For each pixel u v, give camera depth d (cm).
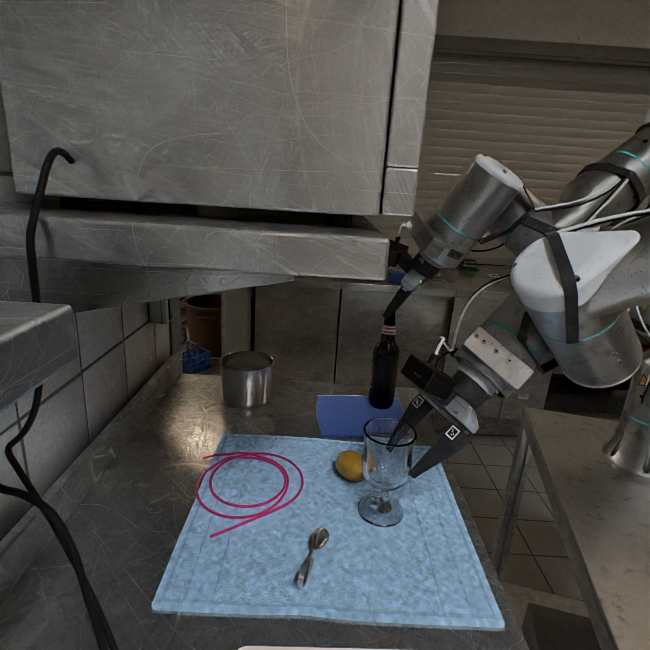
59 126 43.5
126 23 40.8
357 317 237.3
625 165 75.5
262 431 88.6
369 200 45.2
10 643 46.5
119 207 55.0
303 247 40.3
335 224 48.6
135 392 92.9
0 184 51.0
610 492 94.4
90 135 43.7
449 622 51.4
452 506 70.3
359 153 43.9
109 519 63.8
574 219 75.5
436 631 50.7
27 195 55.7
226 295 220.8
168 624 49.5
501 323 63.6
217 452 80.2
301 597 53.3
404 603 53.4
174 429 87.3
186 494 69.8
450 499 71.9
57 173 44.8
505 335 62.4
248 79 42.0
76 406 70.3
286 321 238.5
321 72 41.8
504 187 73.1
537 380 246.8
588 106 281.6
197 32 40.9
